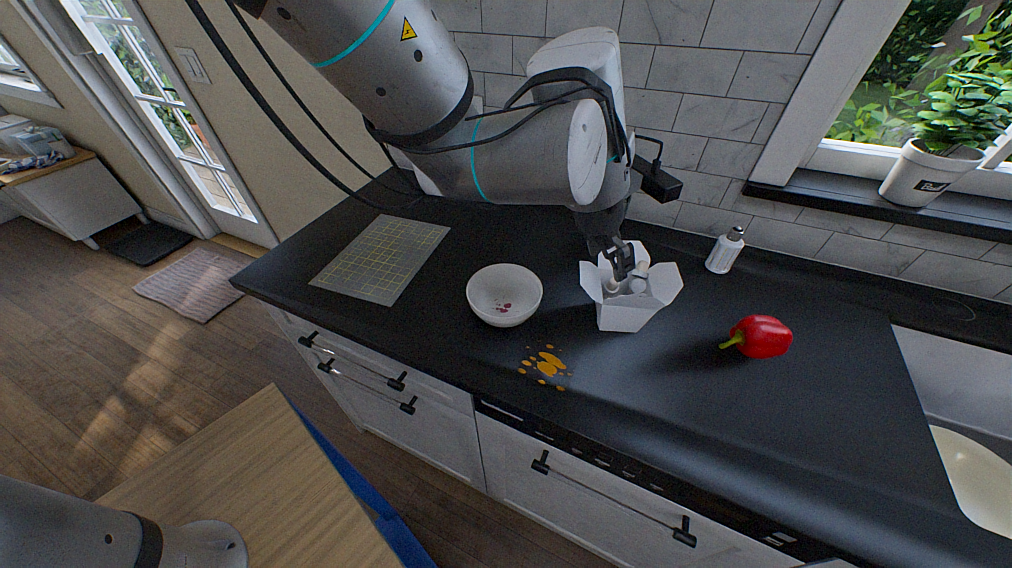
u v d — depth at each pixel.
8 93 2.296
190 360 1.765
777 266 0.800
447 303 0.746
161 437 1.492
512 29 0.773
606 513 0.818
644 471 0.529
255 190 1.743
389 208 0.308
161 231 2.562
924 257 0.717
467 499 1.298
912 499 0.472
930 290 0.736
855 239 0.749
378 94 0.275
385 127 0.312
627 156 0.423
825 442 0.527
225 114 1.443
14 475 1.399
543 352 0.652
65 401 1.623
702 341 0.661
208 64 1.290
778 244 0.824
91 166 2.281
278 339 1.844
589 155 0.328
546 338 0.675
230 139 1.546
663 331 0.679
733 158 0.750
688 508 0.599
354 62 0.250
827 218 0.746
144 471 0.494
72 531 0.264
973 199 0.687
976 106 0.583
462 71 0.305
